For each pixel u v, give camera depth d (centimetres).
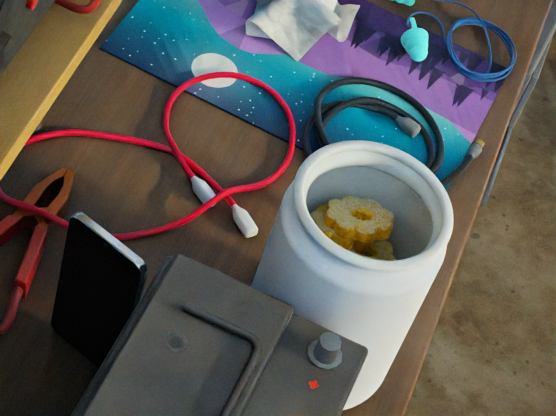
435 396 239.6
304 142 149.1
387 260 125.0
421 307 140.5
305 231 117.2
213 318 110.3
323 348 111.5
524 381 245.5
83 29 104.8
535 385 245.4
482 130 157.2
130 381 106.2
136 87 150.0
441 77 160.5
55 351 128.5
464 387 242.0
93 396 104.8
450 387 241.3
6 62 97.6
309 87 155.1
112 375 106.1
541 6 172.1
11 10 93.8
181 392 106.5
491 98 160.2
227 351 109.6
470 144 155.2
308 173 118.8
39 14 100.6
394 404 133.0
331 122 152.6
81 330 126.6
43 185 137.1
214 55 154.9
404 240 128.4
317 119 150.4
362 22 163.2
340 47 159.9
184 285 112.5
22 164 140.5
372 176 125.8
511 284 257.9
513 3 171.4
